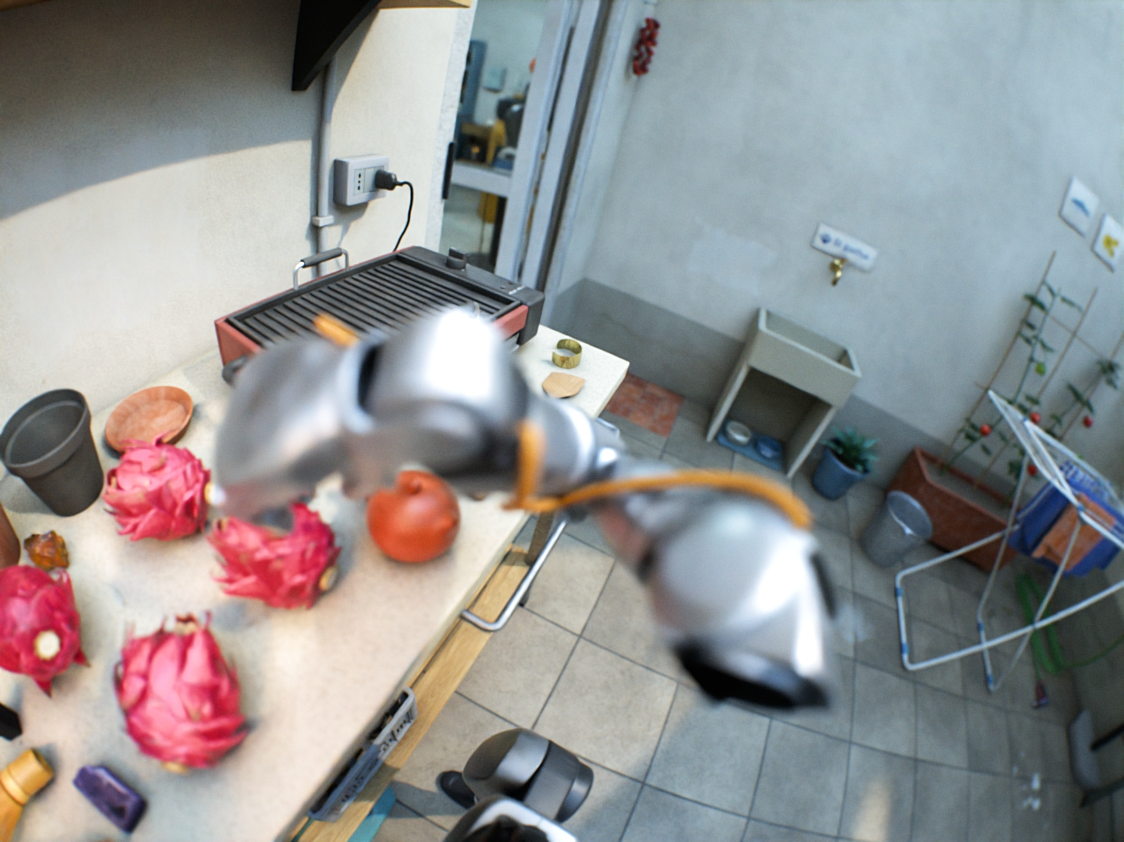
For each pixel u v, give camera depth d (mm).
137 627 270
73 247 332
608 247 2206
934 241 1492
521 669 1123
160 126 370
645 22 1441
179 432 433
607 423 744
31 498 302
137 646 200
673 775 930
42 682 176
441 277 726
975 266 1435
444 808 782
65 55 207
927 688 1162
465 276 721
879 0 1099
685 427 2188
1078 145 898
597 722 1034
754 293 1999
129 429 423
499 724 986
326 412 175
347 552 404
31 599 176
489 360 173
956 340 1619
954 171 1309
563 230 1847
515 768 393
